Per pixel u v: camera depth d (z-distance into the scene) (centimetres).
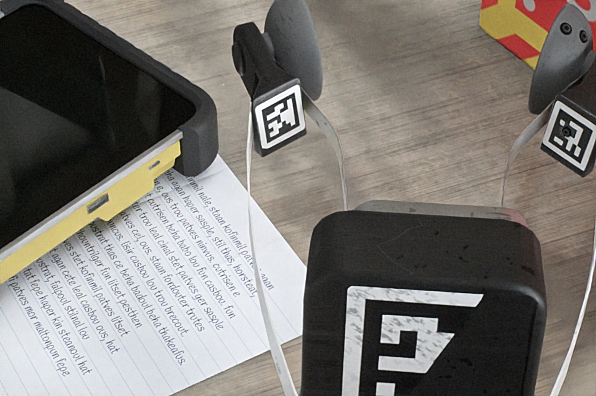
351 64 71.8
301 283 61.4
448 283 29.6
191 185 65.6
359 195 65.2
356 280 29.7
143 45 72.9
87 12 74.8
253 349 58.9
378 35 73.3
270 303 60.6
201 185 65.6
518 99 69.9
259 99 45.2
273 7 48.2
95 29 67.8
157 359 58.5
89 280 61.5
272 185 65.7
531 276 29.9
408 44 72.8
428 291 29.7
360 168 66.5
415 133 68.2
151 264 62.2
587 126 45.0
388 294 29.9
